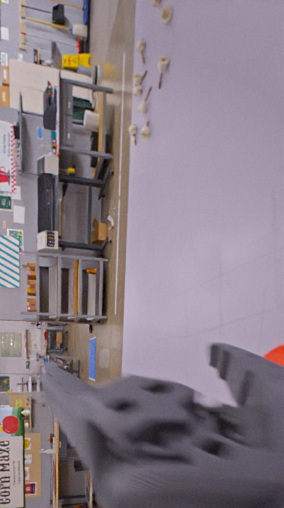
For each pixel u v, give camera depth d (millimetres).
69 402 79
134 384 60
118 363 3734
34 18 5496
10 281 4533
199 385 463
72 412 74
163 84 592
